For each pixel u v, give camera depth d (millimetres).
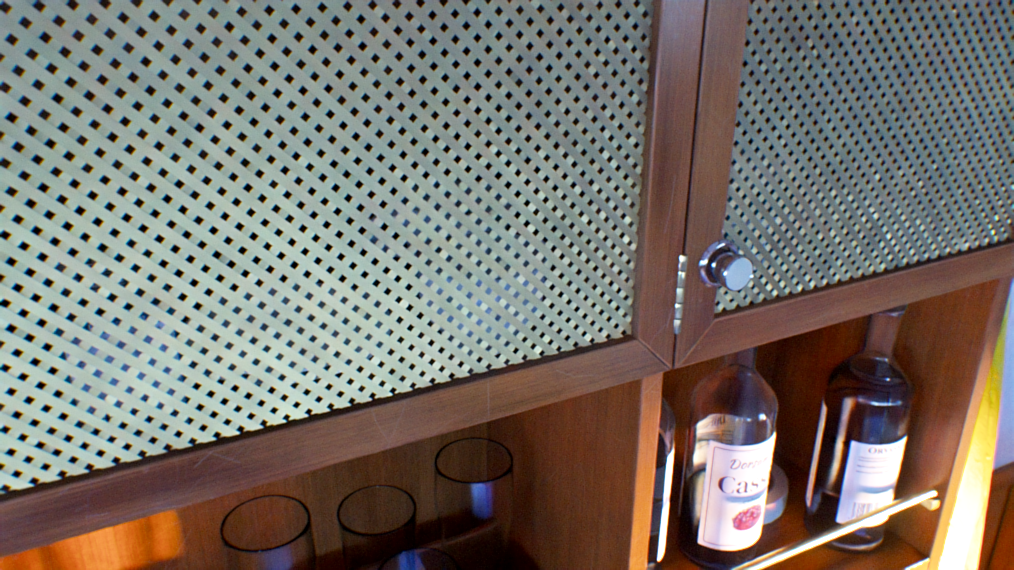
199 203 401
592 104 482
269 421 459
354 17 405
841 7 543
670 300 554
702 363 972
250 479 458
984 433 1183
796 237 599
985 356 793
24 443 403
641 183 519
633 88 491
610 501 668
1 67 346
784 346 1012
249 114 399
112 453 425
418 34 421
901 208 641
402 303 473
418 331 484
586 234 513
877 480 847
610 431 648
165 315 413
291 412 463
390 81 423
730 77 512
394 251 459
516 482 819
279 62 395
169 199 639
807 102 558
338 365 466
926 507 875
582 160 493
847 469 850
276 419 461
